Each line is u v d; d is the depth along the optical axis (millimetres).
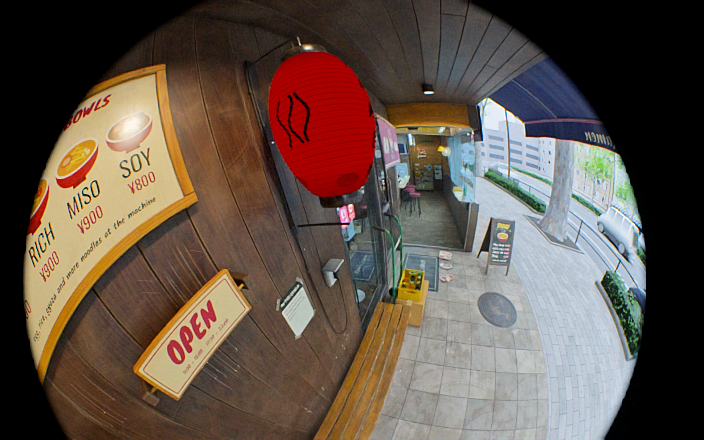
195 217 319
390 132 1567
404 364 1554
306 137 299
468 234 2462
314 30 218
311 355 858
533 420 545
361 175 399
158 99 98
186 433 267
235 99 281
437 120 1554
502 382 1019
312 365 877
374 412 946
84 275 89
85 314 91
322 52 178
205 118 241
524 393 804
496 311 1624
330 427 918
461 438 825
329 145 311
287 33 209
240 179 404
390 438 1041
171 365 223
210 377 380
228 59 168
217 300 325
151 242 234
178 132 201
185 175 251
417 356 1579
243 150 381
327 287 922
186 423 278
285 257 625
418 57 421
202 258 356
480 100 847
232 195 397
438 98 1169
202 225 340
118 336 164
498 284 1912
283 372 674
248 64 229
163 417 221
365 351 1334
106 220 122
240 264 462
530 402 698
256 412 534
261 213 498
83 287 84
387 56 480
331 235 892
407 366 1529
